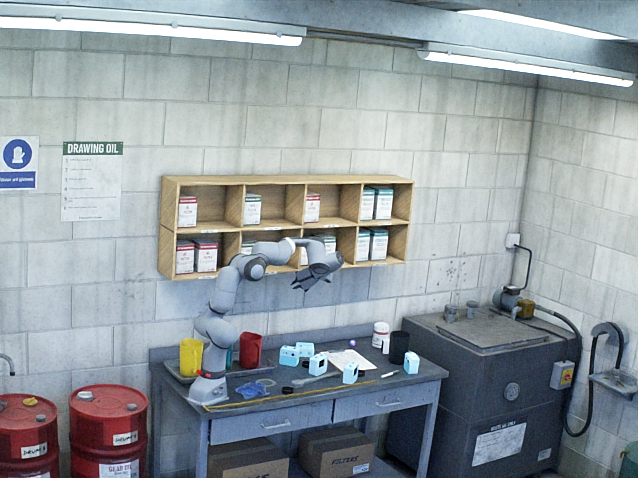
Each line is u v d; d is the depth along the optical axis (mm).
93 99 3737
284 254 3916
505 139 5228
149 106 3894
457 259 5239
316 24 3104
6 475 3422
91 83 3708
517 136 5282
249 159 4261
